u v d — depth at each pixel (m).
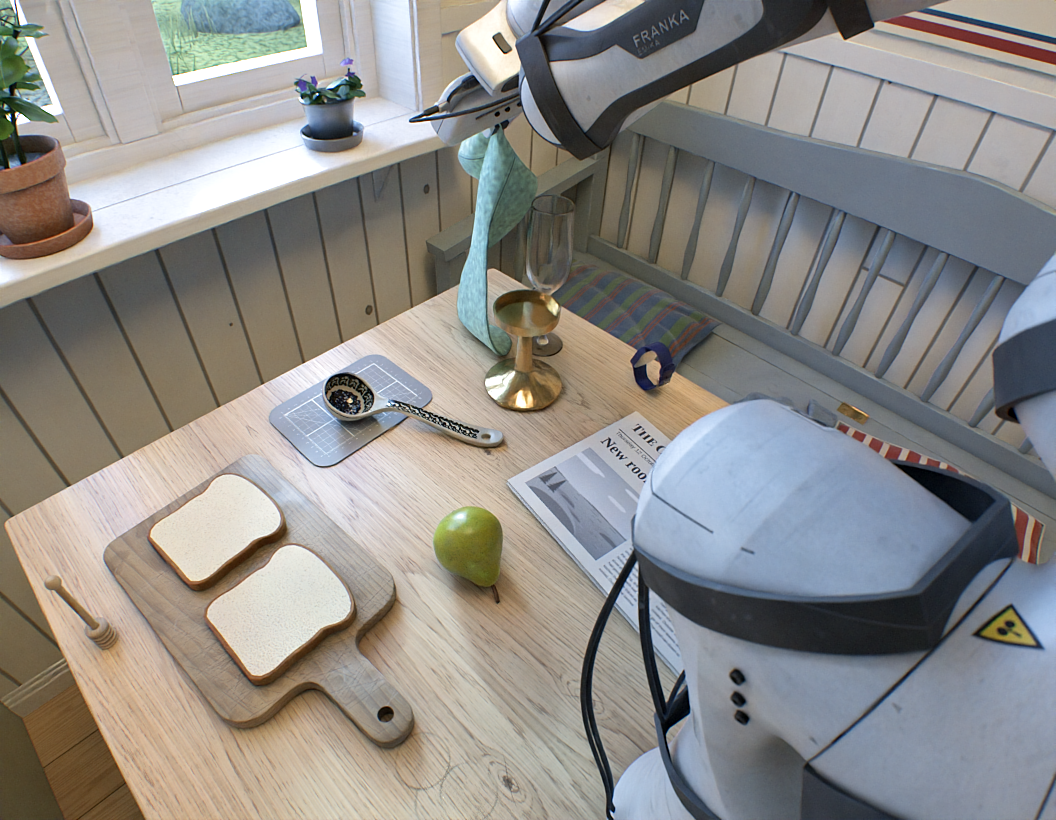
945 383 1.217
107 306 0.913
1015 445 1.172
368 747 0.494
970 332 1.086
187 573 0.566
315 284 1.187
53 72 0.827
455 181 1.316
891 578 0.193
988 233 0.987
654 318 1.286
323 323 1.252
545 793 0.475
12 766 0.974
